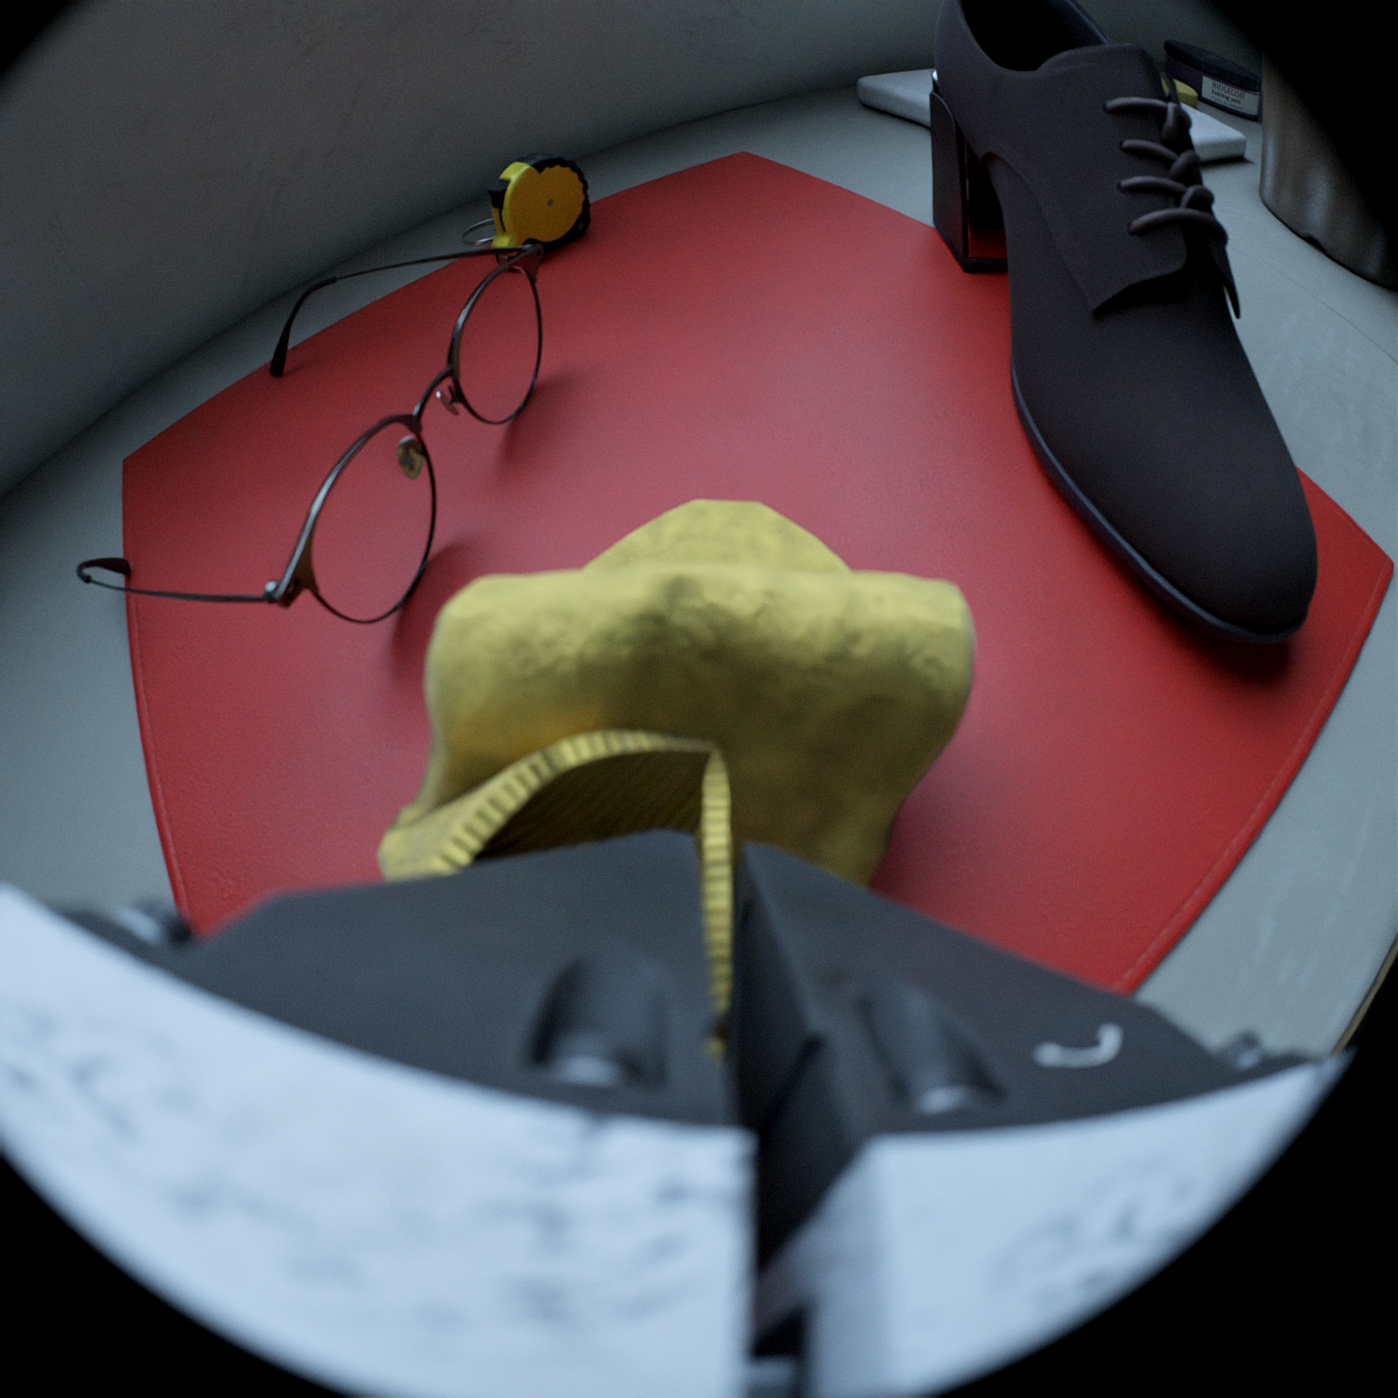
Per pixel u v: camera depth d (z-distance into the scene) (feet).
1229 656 0.481
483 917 0.177
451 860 0.260
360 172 1.085
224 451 0.863
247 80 0.852
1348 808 0.381
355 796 0.548
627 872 0.240
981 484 0.625
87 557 0.818
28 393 0.955
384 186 1.128
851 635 0.331
